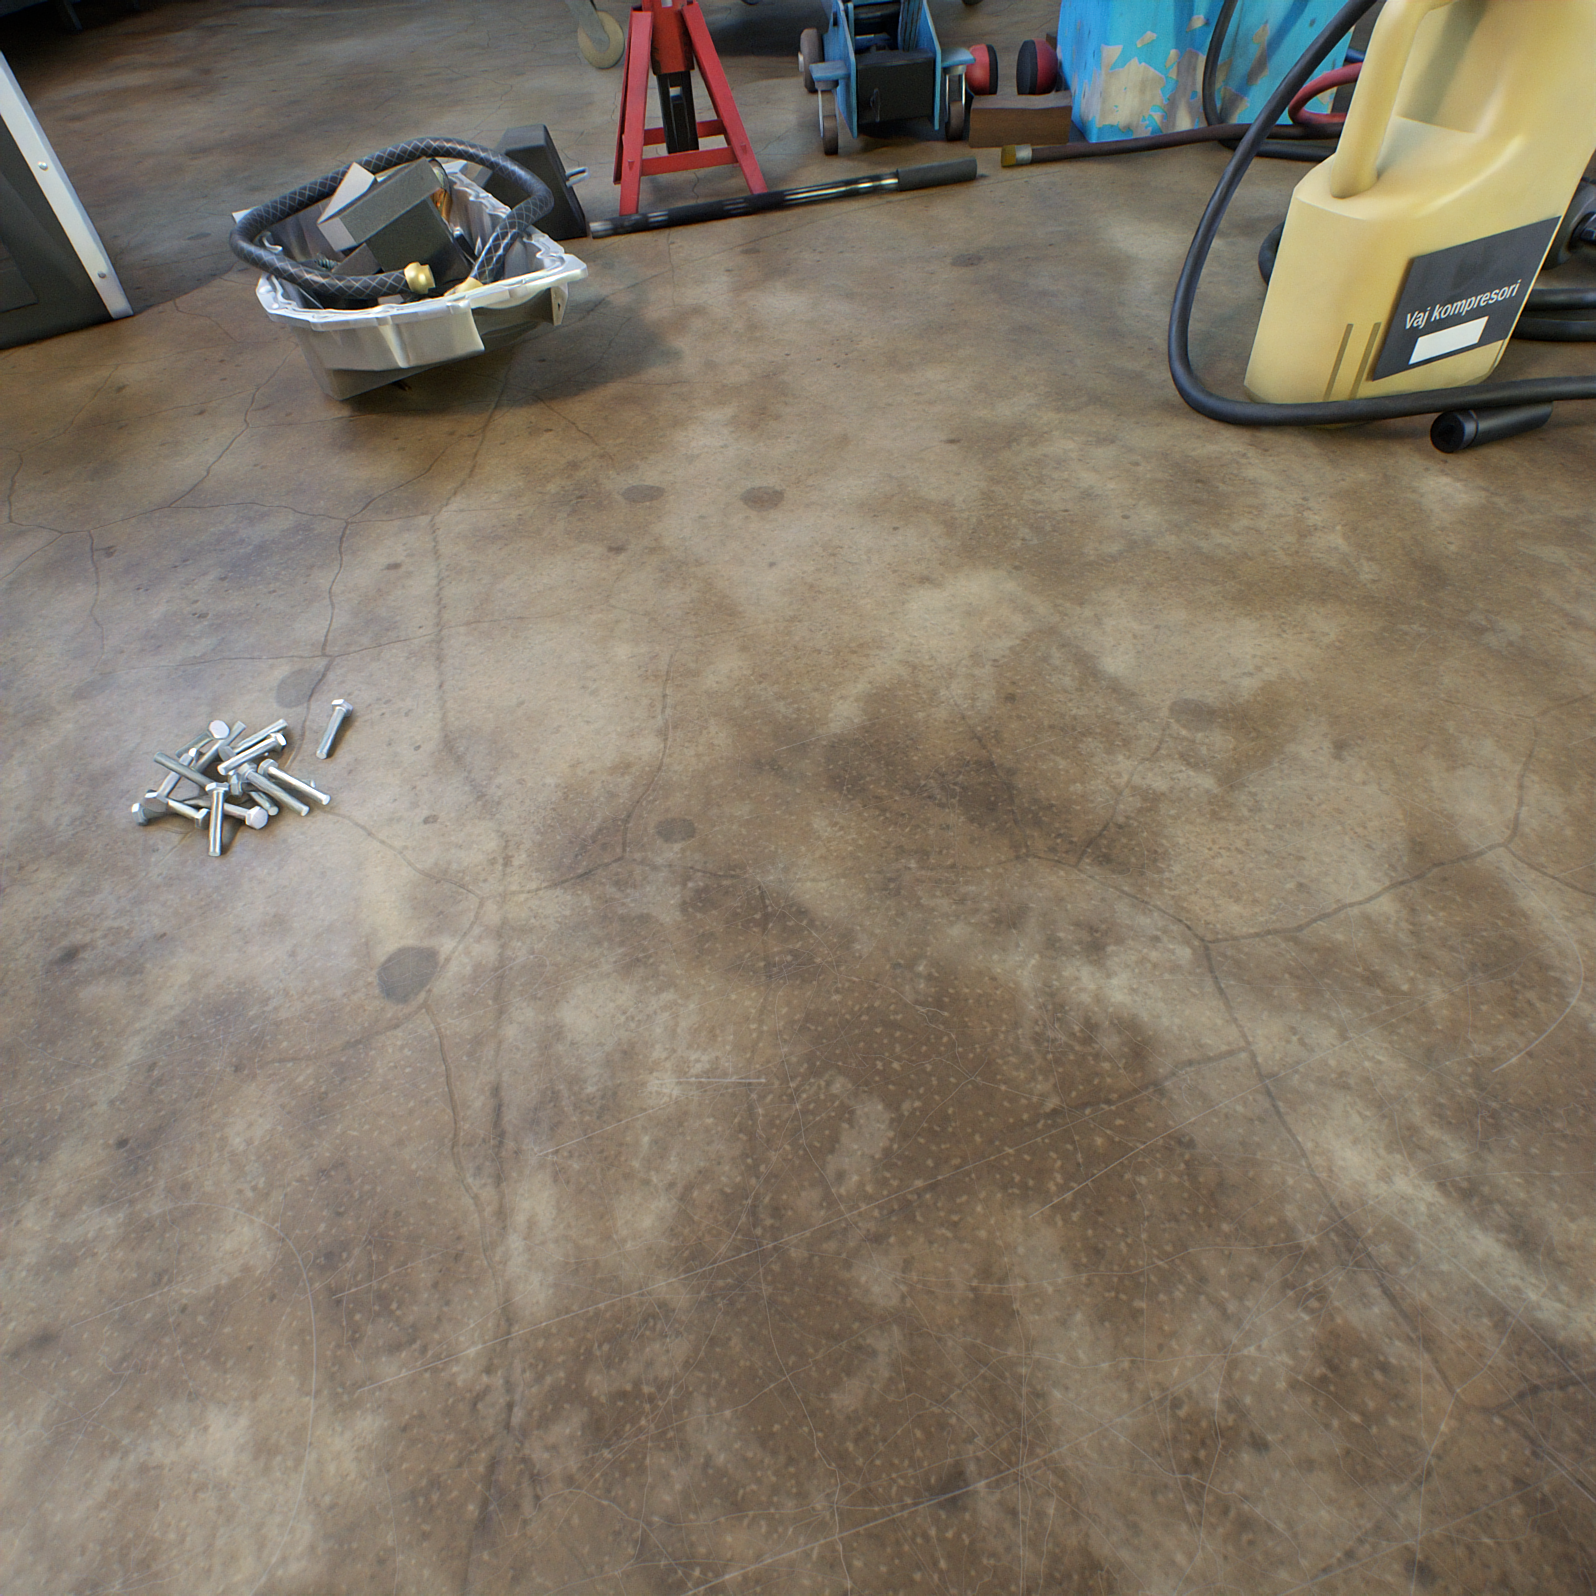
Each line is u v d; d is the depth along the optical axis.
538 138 1.138
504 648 0.640
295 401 0.934
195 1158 0.413
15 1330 0.371
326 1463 0.333
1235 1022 0.418
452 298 0.793
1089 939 0.452
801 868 0.494
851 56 1.262
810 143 1.401
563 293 0.836
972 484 0.733
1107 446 0.755
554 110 1.669
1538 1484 0.304
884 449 0.780
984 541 0.680
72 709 0.632
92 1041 0.457
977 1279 0.357
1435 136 0.648
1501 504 0.661
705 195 1.274
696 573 0.682
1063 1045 0.417
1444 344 0.716
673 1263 0.369
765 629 0.632
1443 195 0.632
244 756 0.564
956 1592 0.297
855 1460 0.322
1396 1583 0.290
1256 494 0.693
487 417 0.877
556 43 2.091
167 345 1.062
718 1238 0.374
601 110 1.642
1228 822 0.493
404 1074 0.432
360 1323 0.363
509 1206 0.388
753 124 1.499
